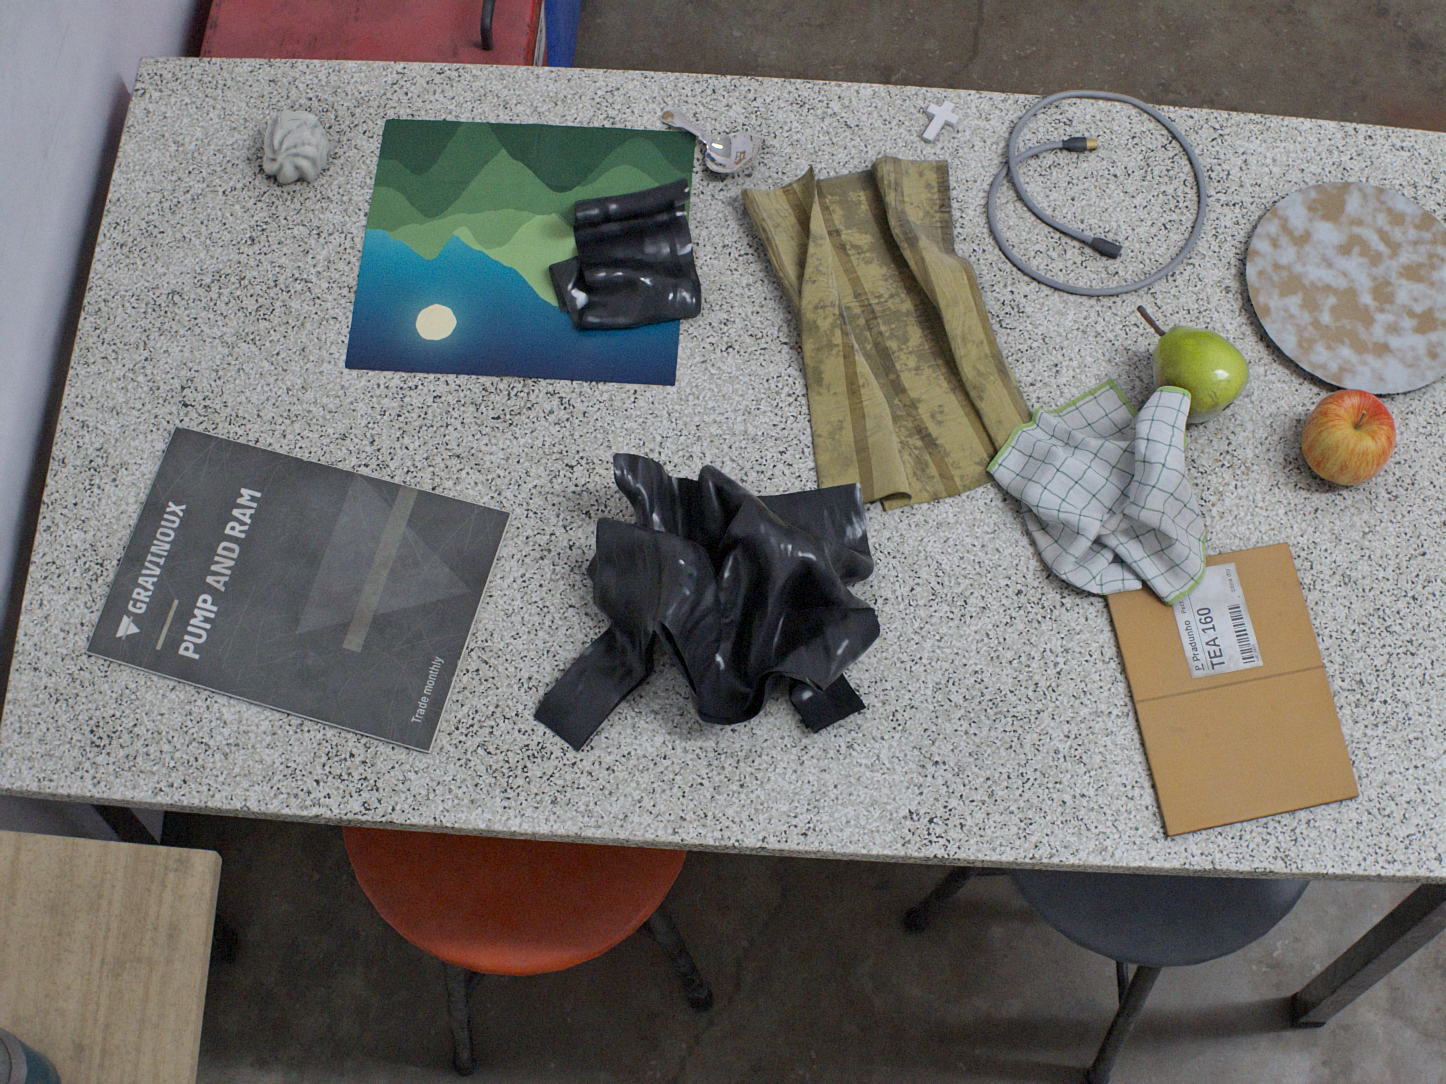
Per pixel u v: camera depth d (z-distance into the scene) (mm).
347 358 1842
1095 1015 2369
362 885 1958
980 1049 2354
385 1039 2348
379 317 1858
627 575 1716
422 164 1919
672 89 1955
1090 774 1707
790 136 1936
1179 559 1750
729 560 1717
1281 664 1738
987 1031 2362
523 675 1734
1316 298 1873
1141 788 1703
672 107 1947
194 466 1797
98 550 1771
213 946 2304
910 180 1914
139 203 1904
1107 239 1899
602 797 1695
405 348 1846
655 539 1692
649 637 1702
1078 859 1680
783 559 1687
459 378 1837
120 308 1861
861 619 1677
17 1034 1471
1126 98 1953
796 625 1726
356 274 1876
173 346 1847
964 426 1824
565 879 1953
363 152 1926
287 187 1911
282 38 2145
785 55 2864
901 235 1873
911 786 1702
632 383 1836
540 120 1940
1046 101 1949
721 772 1705
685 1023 2362
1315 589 1771
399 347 1847
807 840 1684
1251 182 1926
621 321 1845
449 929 1935
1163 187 1922
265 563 1764
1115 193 1918
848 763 1709
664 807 1693
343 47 2140
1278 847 1684
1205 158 1935
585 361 1843
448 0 2164
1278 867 1678
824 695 1725
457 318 1857
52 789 1689
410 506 1785
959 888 2246
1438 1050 2352
